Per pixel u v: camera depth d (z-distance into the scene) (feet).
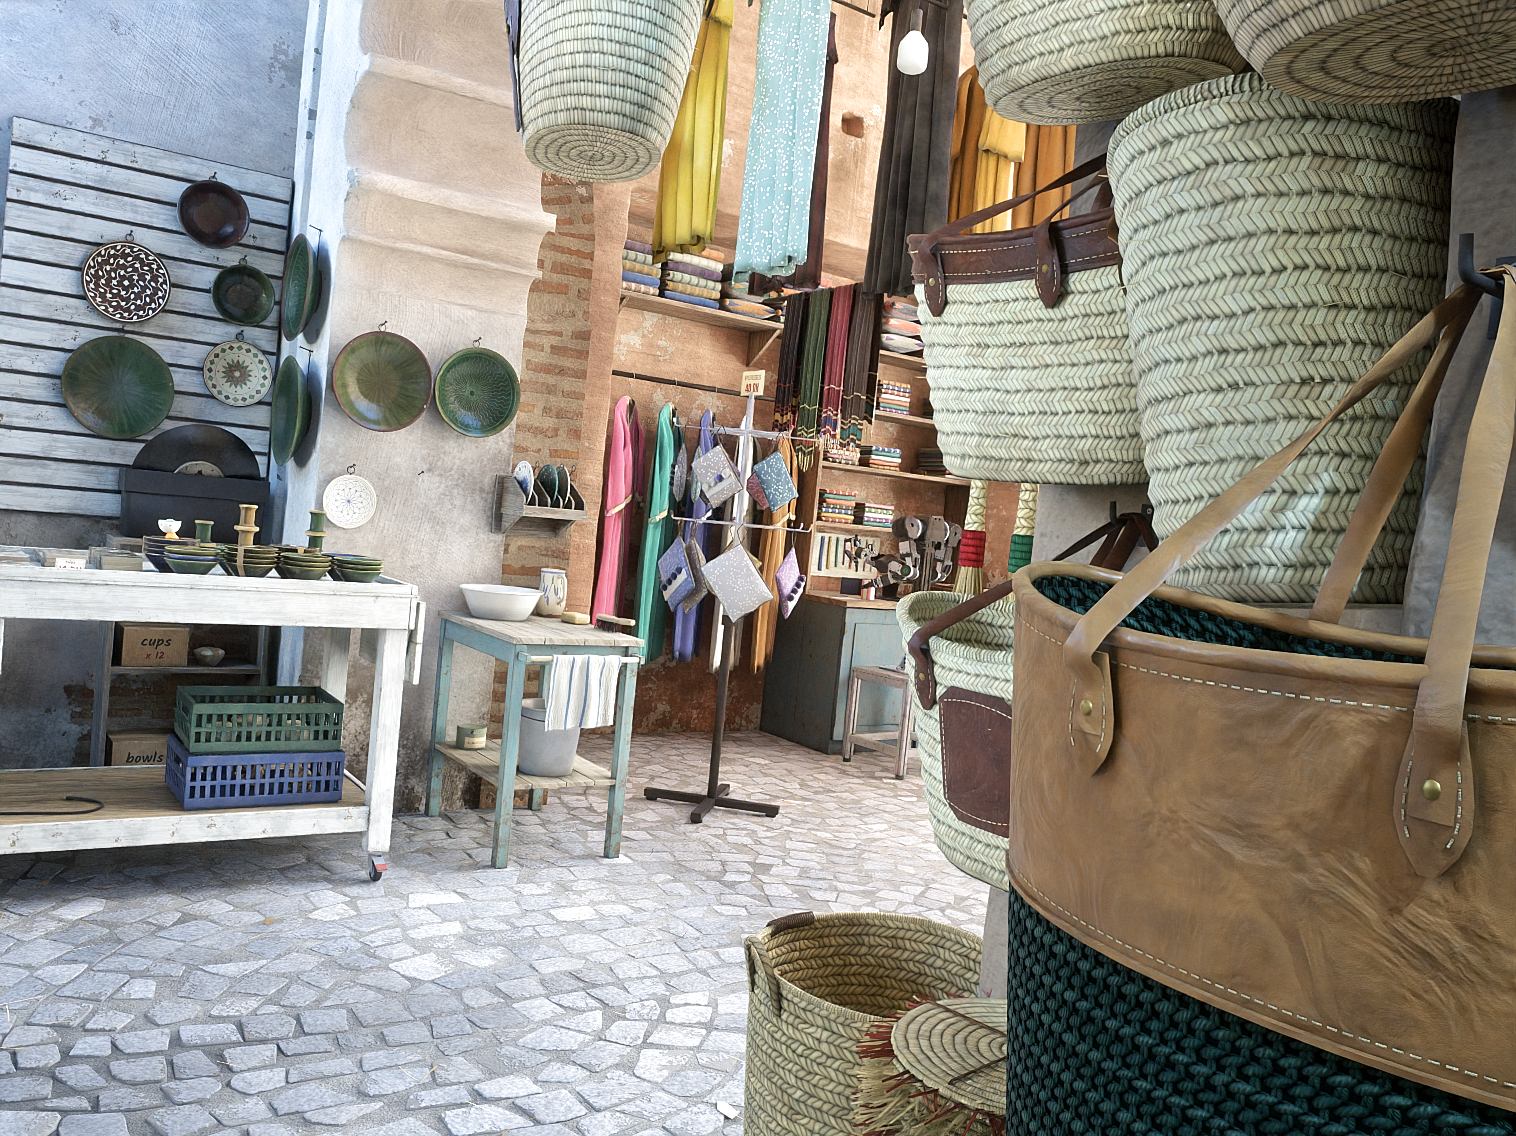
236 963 9.017
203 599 10.049
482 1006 8.742
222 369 13.572
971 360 3.781
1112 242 3.368
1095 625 1.901
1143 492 4.062
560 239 14.196
